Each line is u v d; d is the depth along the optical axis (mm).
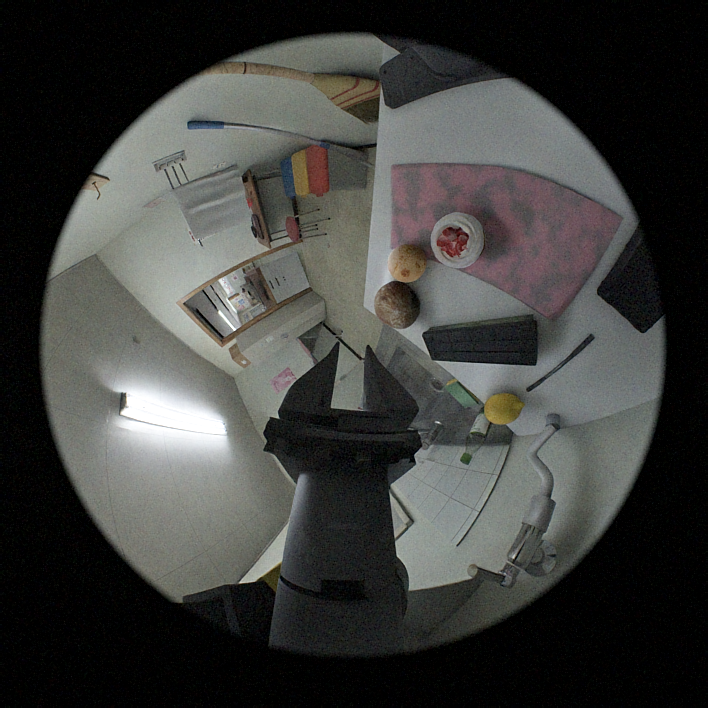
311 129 305
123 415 305
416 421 820
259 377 2683
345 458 59
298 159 586
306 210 1474
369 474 60
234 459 1156
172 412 752
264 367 2813
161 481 324
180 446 651
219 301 4991
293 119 205
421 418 781
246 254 1550
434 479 376
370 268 301
